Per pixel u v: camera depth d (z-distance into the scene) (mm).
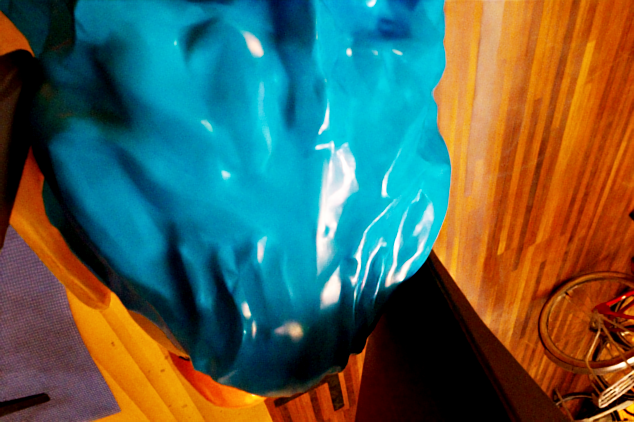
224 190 71
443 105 1330
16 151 74
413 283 99
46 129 67
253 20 65
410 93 77
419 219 89
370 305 88
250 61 65
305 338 84
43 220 119
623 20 1418
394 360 100
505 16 1234
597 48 1444
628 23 1434
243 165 70
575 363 2168
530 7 1249
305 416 2085
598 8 1348
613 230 2215
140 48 63
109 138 67
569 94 1518
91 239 72
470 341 83
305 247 77
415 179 84
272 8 67
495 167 1587
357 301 87
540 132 1573
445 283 93
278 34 66
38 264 231
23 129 75
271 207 73
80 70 68
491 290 2084
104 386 302
